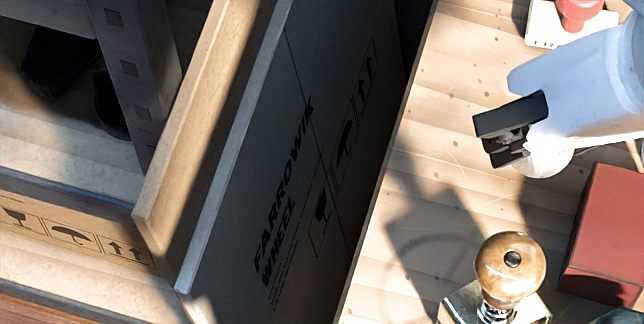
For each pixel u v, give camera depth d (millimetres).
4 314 1885
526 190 970
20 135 1370
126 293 1746
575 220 949
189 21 1415
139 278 1753
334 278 1727
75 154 1361
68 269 1760
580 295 934
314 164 1504
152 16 996
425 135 988
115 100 1339
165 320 1731
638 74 678
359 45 1584
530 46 1014
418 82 1004
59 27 1018
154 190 1087
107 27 994
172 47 1072
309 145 1465
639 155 979
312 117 1452
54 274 1758
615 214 907
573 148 843
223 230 1238
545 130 743
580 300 939
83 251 1757
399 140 987
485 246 802
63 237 1730
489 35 1018
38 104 1383
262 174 1319
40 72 1352
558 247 954
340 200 1664
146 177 1092
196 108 1133
